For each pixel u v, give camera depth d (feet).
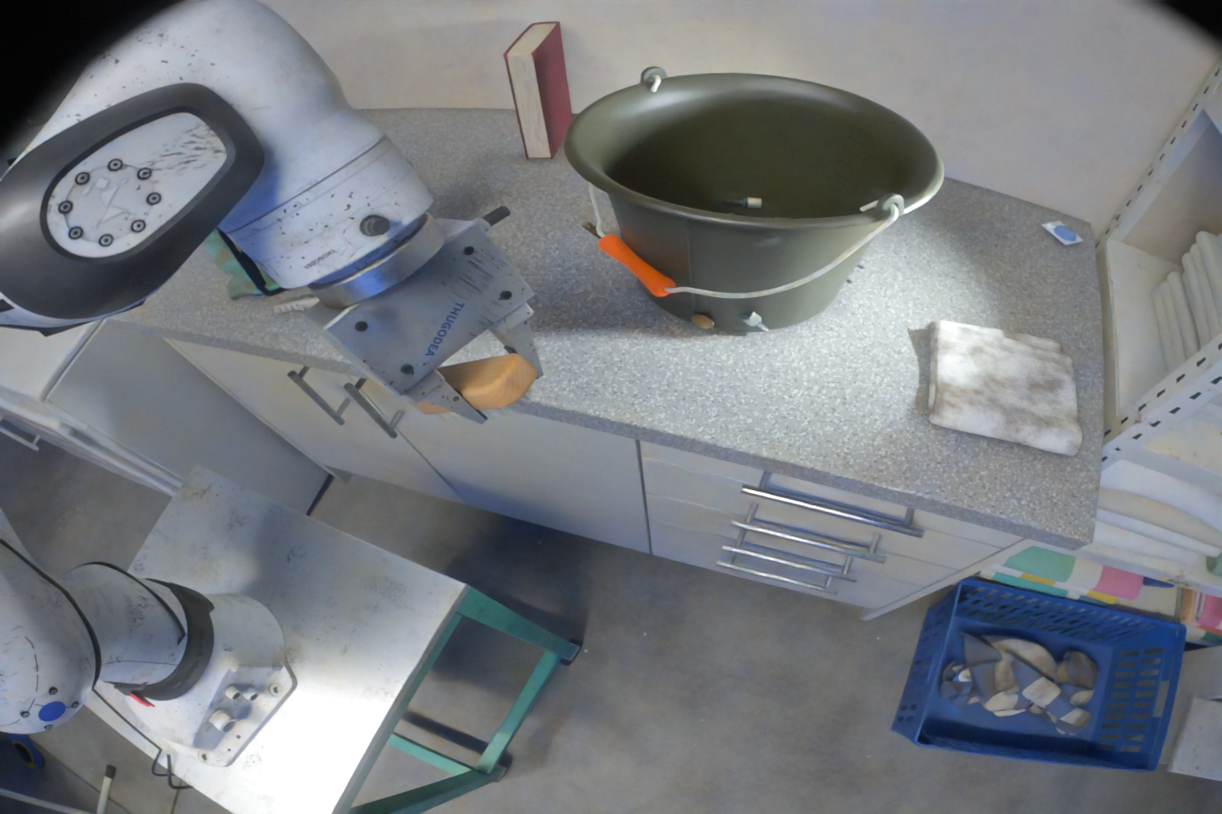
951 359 2.151
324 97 0.642
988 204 2.607
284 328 2.308
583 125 1.683
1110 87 1.773
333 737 1.813
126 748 4.232
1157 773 4.179
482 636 4.758
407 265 0.891
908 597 3.779
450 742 4.430
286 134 0.633
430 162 2.724
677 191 2.281
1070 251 2.499
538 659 4.694
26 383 2.252
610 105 1.751
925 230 2.505
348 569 2.037
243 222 0.716
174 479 3.439
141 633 1.289
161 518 2.105
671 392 2.162
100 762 4.146
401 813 2.388
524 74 2.144
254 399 3.523
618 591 4.901
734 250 1.712
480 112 2.921
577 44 2.382
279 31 0.534
